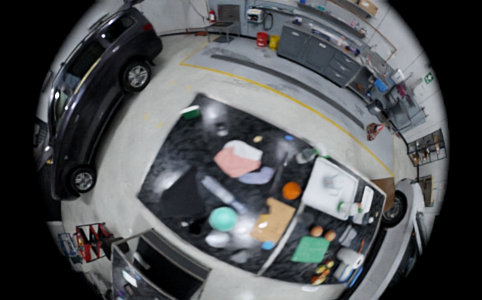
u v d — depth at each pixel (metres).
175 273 0.897
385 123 1.817
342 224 0.641
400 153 1.568
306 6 1.069
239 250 0.635
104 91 1.154
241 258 0.578
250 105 1.865
